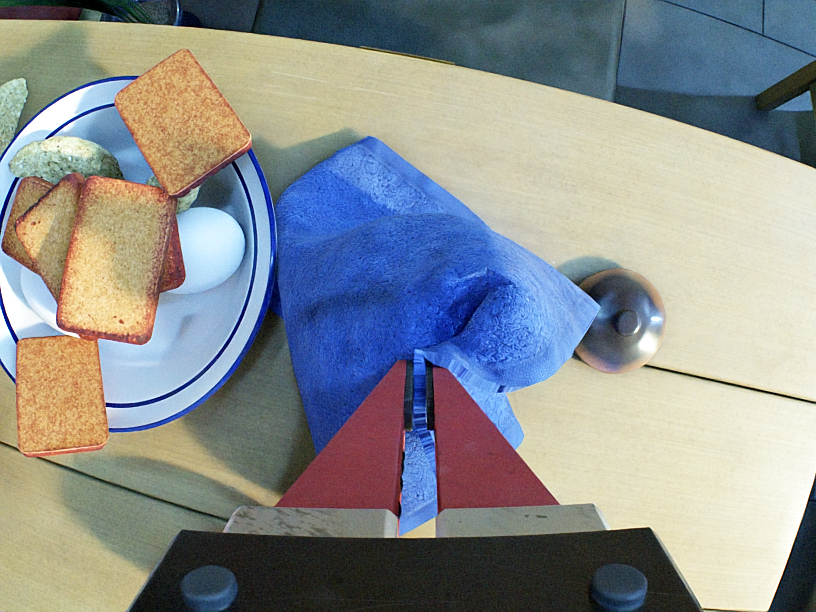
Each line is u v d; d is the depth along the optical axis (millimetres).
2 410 321
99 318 232
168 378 284
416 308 186
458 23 552
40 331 288
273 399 312
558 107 301
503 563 62
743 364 300
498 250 194
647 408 303
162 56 309
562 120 301
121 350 303
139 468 317
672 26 971
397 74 304
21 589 324
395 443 116
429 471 220
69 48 312
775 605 992
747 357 300
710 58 969
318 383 225
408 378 163
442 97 303
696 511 303
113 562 320
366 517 83
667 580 56
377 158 296
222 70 308
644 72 977
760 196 297
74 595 322
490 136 303
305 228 272
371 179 298
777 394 309
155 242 239
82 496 319
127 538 319
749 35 963
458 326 190
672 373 303
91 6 735
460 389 149
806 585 988
